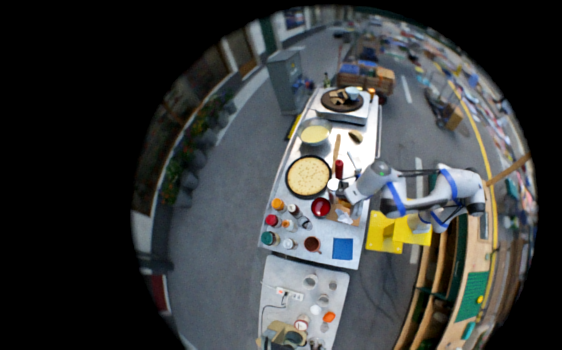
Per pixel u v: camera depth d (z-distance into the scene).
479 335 0.921
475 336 0.945
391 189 0.524
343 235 0.964
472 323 0.625
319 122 1.087
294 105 1.943
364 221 0.983
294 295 0.973
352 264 0.920
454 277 0.953
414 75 2.875
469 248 0.874
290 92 1.684
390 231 1.545
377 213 1.881
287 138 1.995
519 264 0.830
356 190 0.611
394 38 4.403
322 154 1.102
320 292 1.004
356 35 2.487
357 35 2.654
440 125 2.267
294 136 1.103
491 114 2.881
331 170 1.042
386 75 1.807
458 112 1.847
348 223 0.969
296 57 1.309
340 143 1.120
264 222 0.928
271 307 0.966
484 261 0.832
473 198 0.444
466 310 0.733
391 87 1.899
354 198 0.606
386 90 2.012
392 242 1.793
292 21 2.246
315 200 0.972
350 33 2.874
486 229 0.895
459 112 1.851
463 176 0.409
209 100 1.756
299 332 0.880
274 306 0.966
